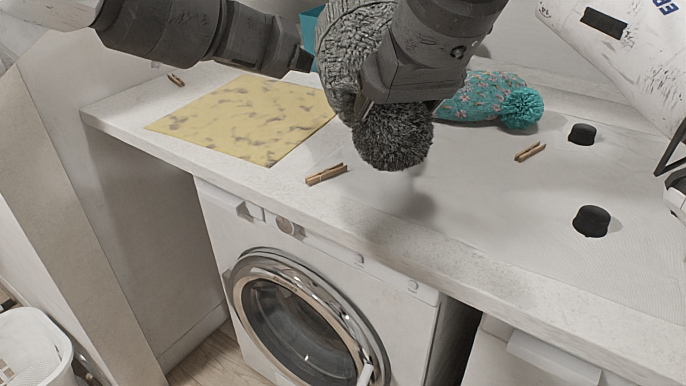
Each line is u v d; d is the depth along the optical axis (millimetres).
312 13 993
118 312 1122
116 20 323
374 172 688
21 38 323
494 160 708
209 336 1540
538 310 471
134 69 983
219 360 1464
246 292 1057
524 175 672
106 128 870
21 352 1340
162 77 1031
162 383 1361
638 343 434
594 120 811
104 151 992
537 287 497
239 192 693
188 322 1440
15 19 320
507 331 645
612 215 592
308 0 1341
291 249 892
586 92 892
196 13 347
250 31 387
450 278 513
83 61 885
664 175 664
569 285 498
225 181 701
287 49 400
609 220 549
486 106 771
